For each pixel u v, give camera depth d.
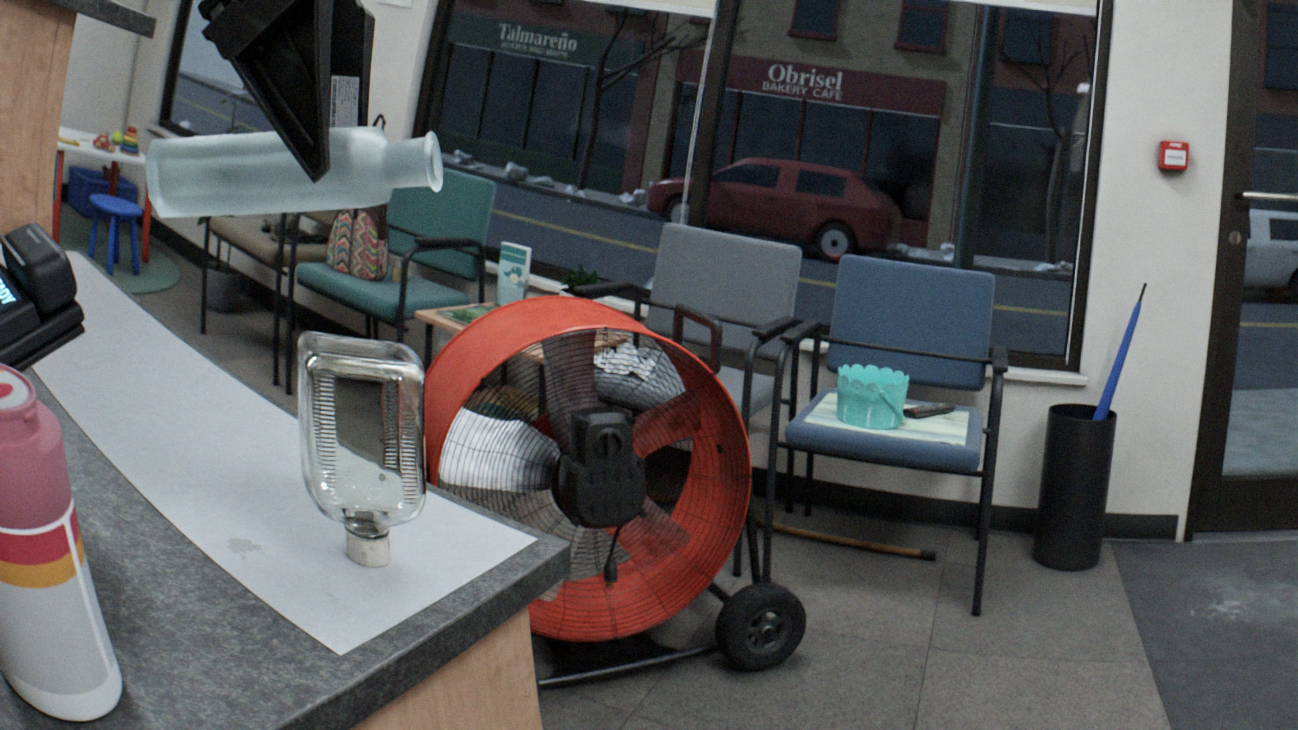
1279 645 1.435
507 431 1.063
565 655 0.953
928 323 2.178
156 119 2.241
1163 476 2.187
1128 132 2.466
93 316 0.328
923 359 2.134
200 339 1.476
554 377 1.131
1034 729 1.091
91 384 0.242
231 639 0.149
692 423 1.264
